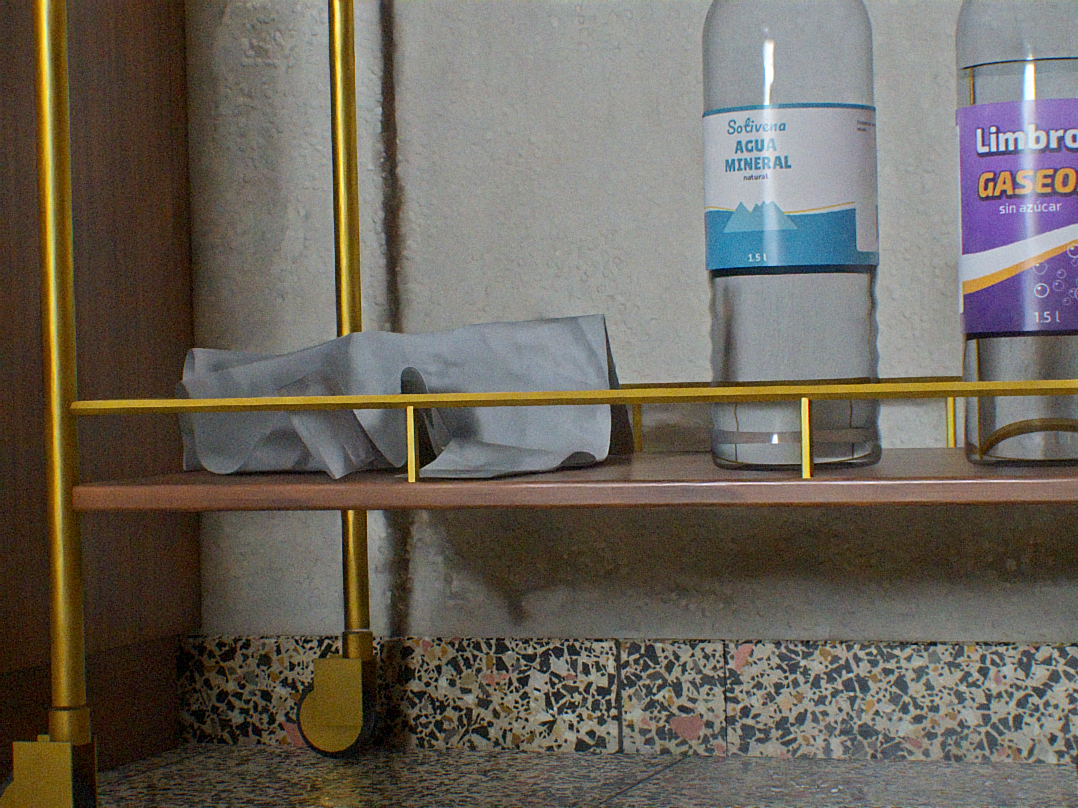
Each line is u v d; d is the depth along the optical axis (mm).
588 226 1782
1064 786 1593
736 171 1353
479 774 1698
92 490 1396
